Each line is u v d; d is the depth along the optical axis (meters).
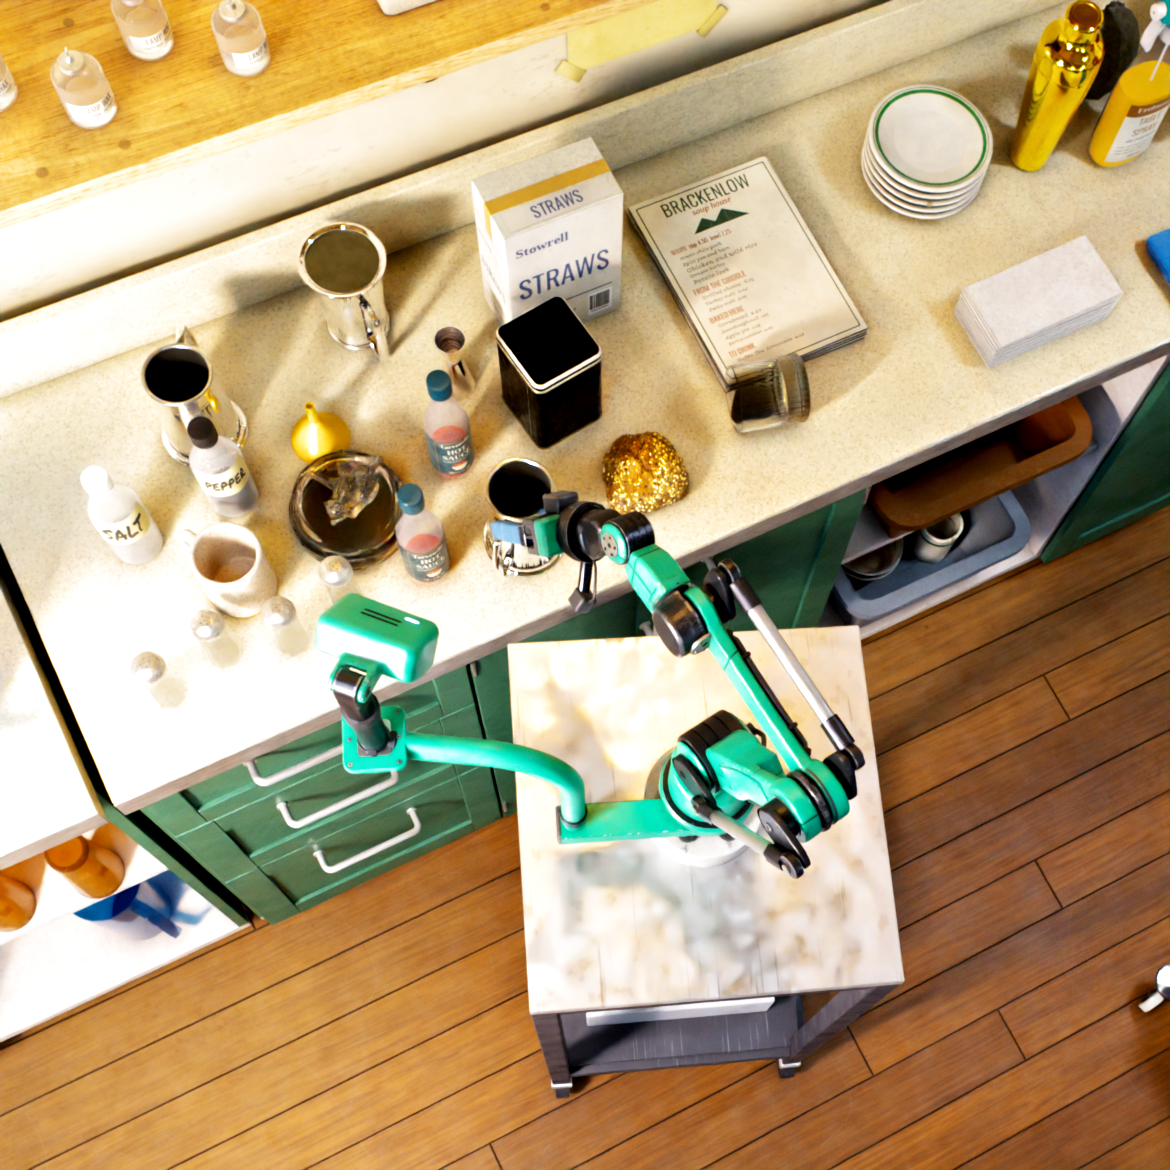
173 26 1.257
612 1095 2.428
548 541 1.298
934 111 1.857
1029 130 1.844
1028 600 2.754
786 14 1.812
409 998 2.439
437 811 2.241
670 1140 2.417
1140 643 2.752
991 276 1.807
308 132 1.607
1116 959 2.577
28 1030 2.366
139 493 1.673
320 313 1.759
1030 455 2.270
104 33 1.249
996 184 1.907
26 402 1.690
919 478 2.241
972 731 2.670
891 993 2.522
